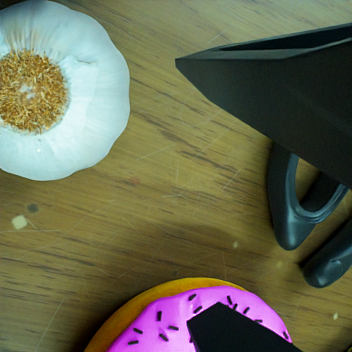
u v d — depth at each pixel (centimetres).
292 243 25.3
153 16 22.4
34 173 18.0
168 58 22.9
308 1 26.0
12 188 20.5
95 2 21.2
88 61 16.5
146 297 21.7
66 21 16.7
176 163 23.7
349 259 26.8
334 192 25.9
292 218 25.0
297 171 26.9
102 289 22.7
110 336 20.7
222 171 24.9
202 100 23.9
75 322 22.3
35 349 21.7
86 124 17.1
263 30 25.0
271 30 25.2
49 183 21.2
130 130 22.5
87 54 16.7
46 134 16.7
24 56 16.3
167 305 21.0
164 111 23.1
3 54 16.4
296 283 27.7
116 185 22.5
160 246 23.8
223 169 24.9
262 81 6.3
